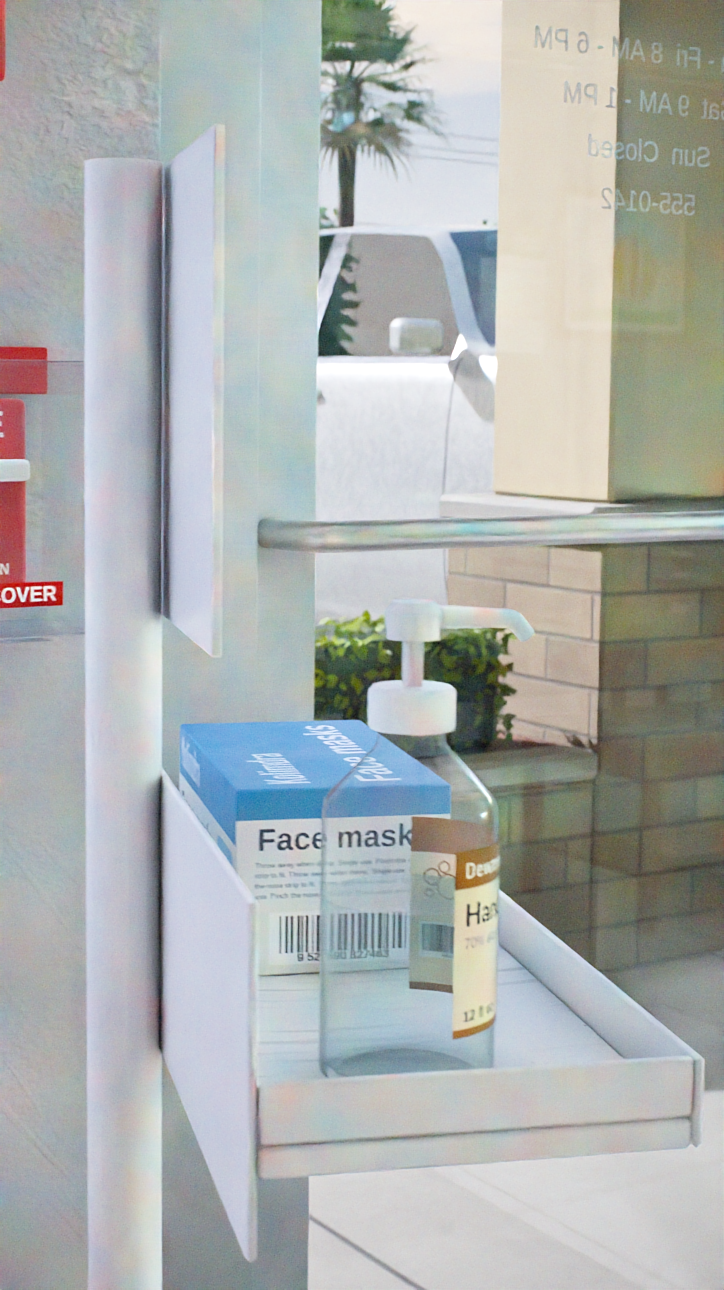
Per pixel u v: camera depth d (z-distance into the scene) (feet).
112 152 4.630
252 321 5.020
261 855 2.981
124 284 2.895
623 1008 2.666
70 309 4.615
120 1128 3.038
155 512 2.962
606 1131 2.408
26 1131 4.769
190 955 2.741
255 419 5.053
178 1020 2.869
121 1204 3.051
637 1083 2.410
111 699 2.964
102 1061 3.033
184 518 2.795
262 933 2.995
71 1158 4.841
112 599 2.947
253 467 5.064
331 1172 2.341
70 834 4.752
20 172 4.516
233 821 2.992
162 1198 5.141
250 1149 2.316
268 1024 2.775
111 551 2.939
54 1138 4.811
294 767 3.148
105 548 2.941
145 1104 3.046
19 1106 4.753
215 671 5.066
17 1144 4.760
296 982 2.976
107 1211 3.056
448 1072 2.361
